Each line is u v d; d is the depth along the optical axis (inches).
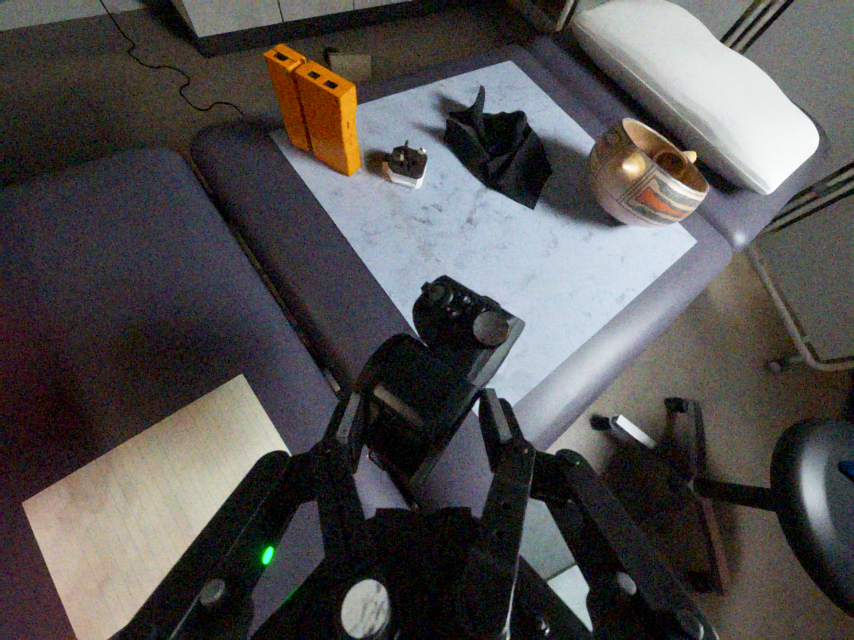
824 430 21.83
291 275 13.21
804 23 33.96
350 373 12.29
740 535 36.30
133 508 9.21
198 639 2.65
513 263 15.15
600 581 3.16
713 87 19.23
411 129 17.19
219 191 14.47
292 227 13.73
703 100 19.20
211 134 14.80
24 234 11.44
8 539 8.44
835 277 39.03
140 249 12.07
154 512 9.27
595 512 3.57
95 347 10.55
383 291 13.37
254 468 4.06
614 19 20.81
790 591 35.00
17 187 12.22
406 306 13.26
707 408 41.80
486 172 16.71
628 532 3.36
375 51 56.11
